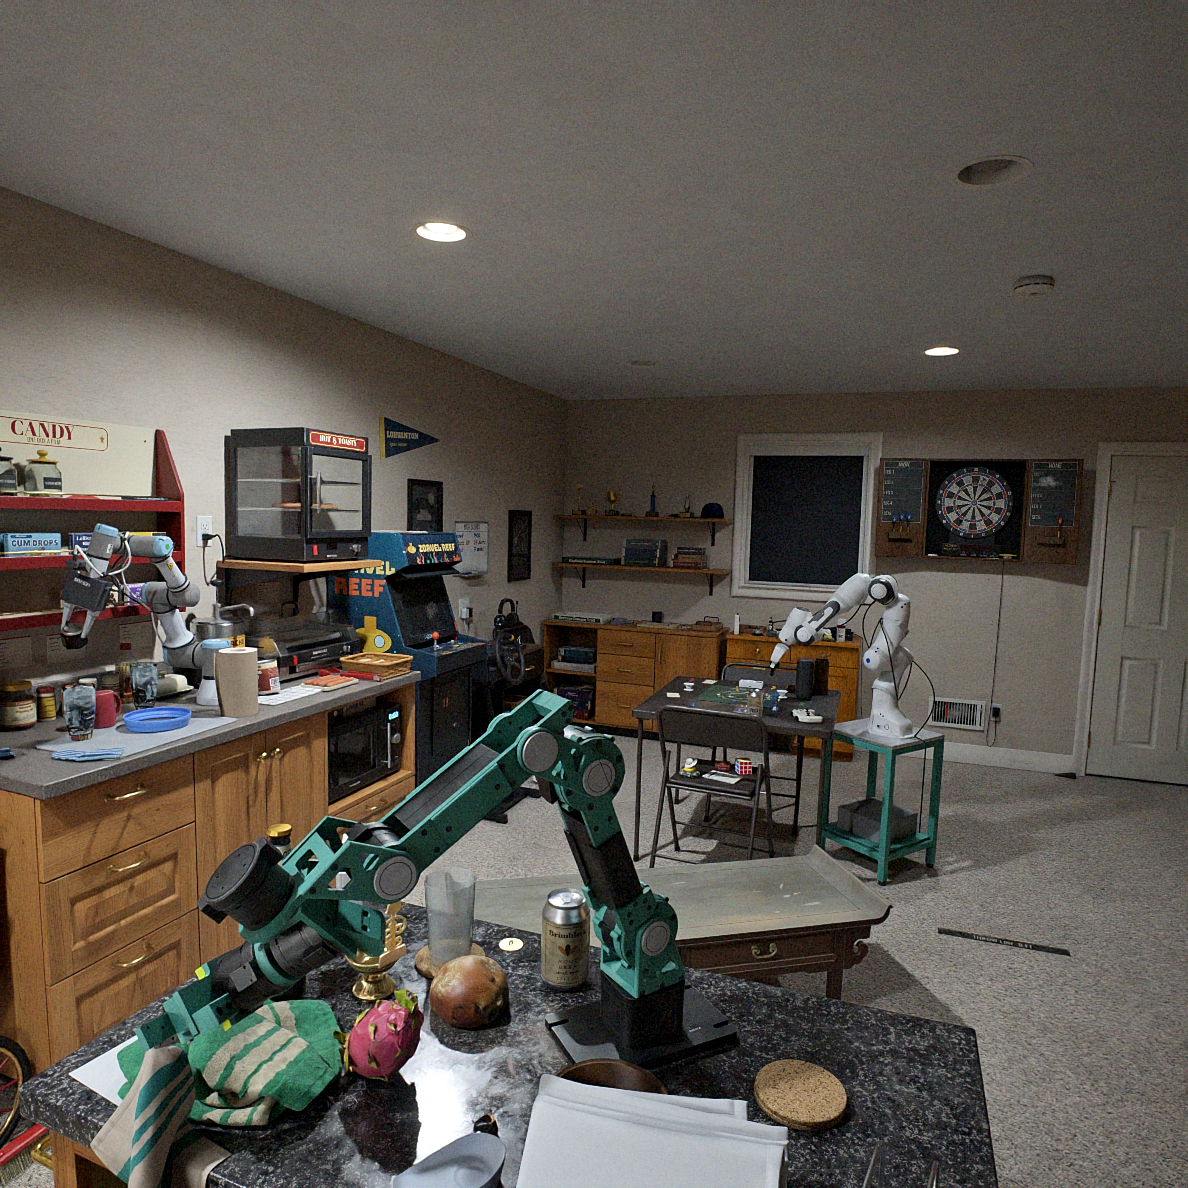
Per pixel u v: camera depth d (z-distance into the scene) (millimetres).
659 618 5830
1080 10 1320
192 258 2815
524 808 4237
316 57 1546
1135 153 1823
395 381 4017
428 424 4324
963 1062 929
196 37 1478
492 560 5109
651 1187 668
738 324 3612
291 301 3295
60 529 2409
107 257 2506
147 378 2676
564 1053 931
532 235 2538
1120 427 4807
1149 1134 1976
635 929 919
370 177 2116
